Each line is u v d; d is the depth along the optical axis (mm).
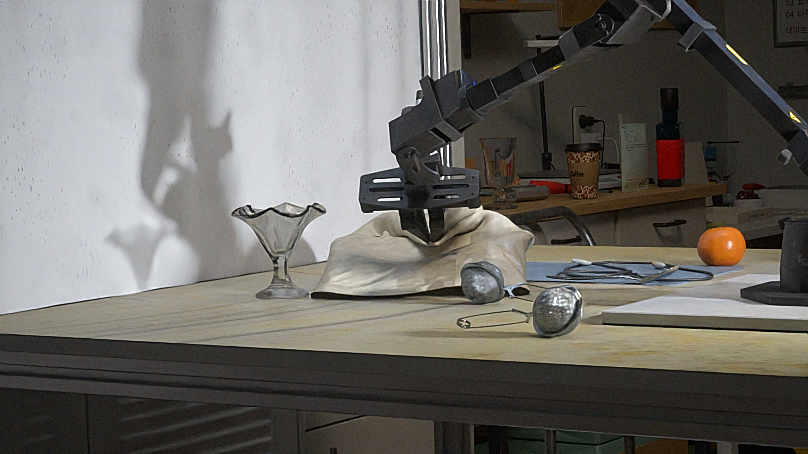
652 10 2112
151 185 2554
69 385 2092
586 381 1735
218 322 2158
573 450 4316
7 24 2329
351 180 2935
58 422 2854
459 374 1807
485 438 4617
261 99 2752
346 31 2921
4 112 2325
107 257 2478
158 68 2568
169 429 3052
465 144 4768
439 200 2377
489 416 1805
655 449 4471
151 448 3023
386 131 3012
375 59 2994
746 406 1663
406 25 3071
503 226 2471
